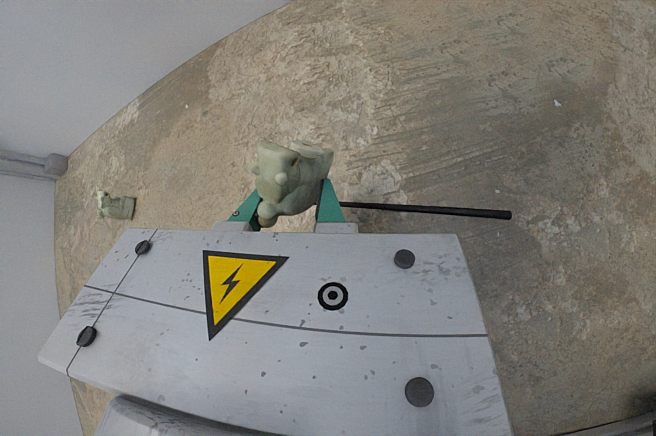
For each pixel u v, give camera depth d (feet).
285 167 0.290
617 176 0.492
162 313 0.192
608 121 0.505
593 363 0.473
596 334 0.480
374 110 0.712
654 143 0.459
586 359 0.481
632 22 0.477
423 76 0.676
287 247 0.238
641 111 0.473
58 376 1.107
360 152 0.715
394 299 0.189
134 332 0.179
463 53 0.643
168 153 0.964
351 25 0.761
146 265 0.233
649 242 0.453
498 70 0.610
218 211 0.848
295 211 0.374
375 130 0.707
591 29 0.522
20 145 1.043
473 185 0.615
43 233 1.249
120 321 0.187
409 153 0.673
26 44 0.591
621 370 0.446
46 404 0.990
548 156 0.557
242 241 0.248
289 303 0.195
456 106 0.642
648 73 0.464
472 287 0.188
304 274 0.214
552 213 0.545
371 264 0.216
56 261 1.278
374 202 0.691
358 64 0.740
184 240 0.256
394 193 0.677
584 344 0.487
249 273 0.218
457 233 0.619
